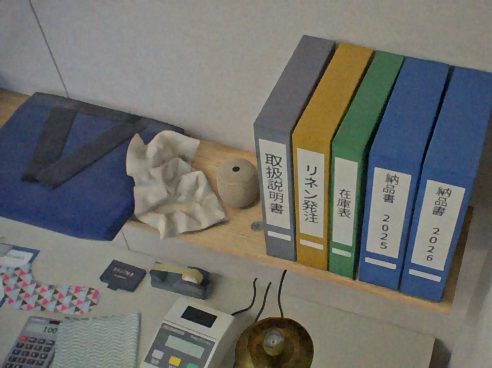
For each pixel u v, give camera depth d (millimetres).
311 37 984
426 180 826
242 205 1141
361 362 1498
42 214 1070
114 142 1178
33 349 1481
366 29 961
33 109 1236
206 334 1426
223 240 1099
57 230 1072
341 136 838
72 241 1708
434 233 901
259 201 1161
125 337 1519
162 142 1159
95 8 1103
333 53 986
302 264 1069
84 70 1229
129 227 1620
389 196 872
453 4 888
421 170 867
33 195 1092
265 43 1041
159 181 1106
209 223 1107
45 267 1651
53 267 1652
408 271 988
